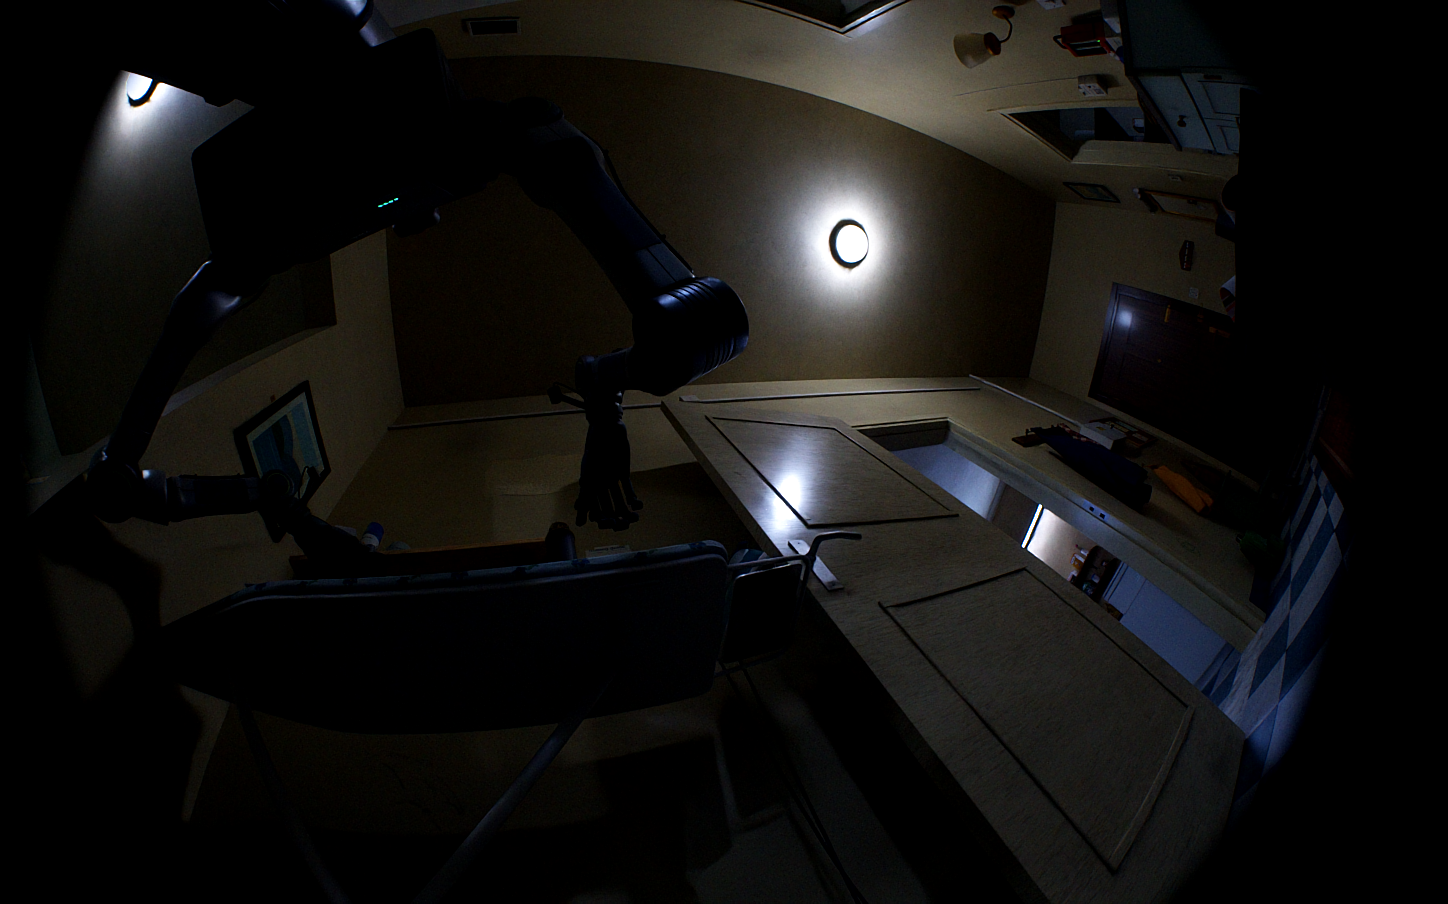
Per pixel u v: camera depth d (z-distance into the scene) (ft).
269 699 1.464
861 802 1.899
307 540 2.040
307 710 1.568
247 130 0.879
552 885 1.428
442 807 1.696
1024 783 1.313
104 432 4.337
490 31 4.409
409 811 1.612
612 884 1.480
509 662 1.819
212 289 1.297
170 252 4.156
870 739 2.295
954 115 6.506
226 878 0.725
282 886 0.890
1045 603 2.770
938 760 1.508
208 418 2.087
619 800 1.940
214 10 0.354
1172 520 4.364
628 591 1.850
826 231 8.466
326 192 1.133
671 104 6.567
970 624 2.472
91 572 0.832
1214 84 1.085
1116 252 8.653
